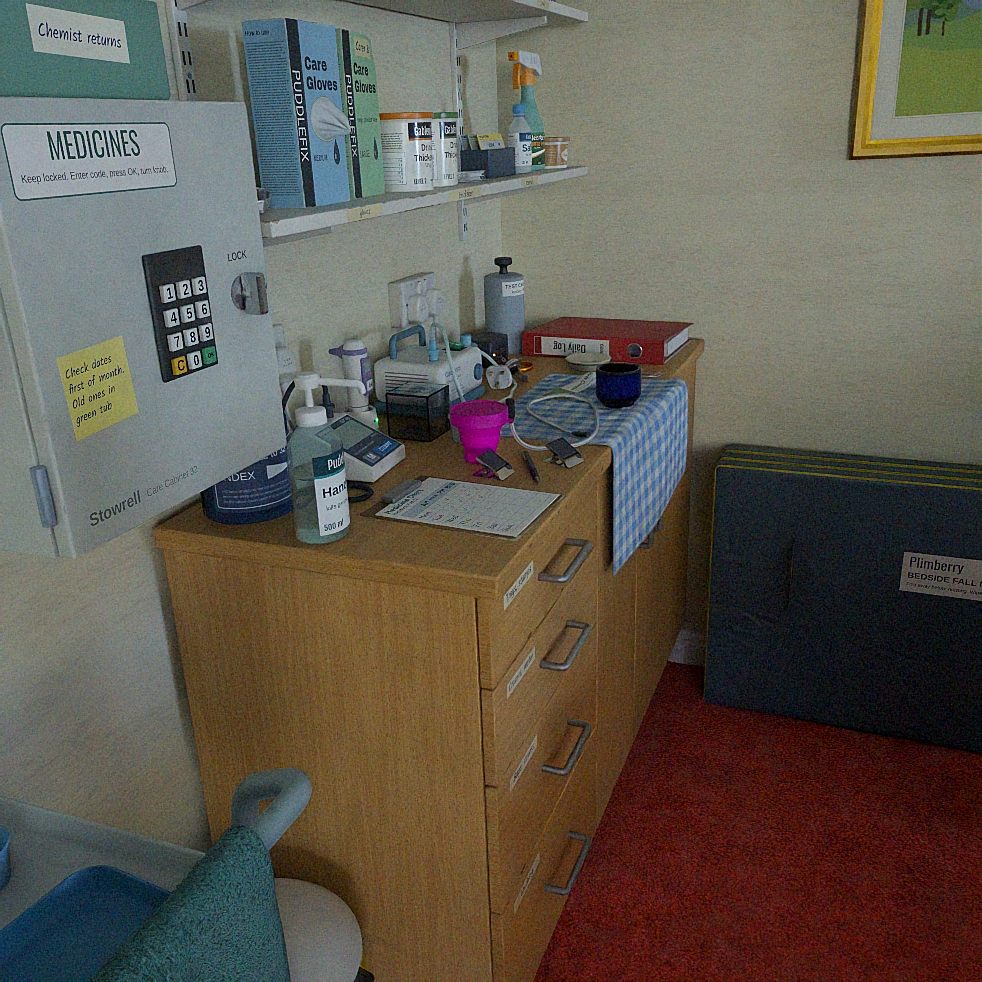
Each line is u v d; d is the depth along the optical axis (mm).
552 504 1252
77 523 798
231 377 967
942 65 1844
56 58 794
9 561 1056
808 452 2148
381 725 1217
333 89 1244
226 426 968
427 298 1867
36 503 791
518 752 1251
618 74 2071
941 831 1889
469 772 1188
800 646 2168
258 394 1013
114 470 830
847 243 2016
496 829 1205
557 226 2233
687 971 1599
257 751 1319
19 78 762
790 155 2000
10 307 729
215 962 594
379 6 1624
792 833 1894
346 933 1185
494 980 1300
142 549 1249
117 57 855
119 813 1262
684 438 1849
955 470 2019
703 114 2035
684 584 2368
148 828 1319
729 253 2111
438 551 1132
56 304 755
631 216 2162
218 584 1238
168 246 865
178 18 1198
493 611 1105
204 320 913
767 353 2154
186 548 1221
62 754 1159
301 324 1537
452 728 1174
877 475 1997
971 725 2084
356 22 1601
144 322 846
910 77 1869
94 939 715
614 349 1988
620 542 1571
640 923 1695
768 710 2254
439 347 1737
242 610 1238
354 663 1198
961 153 1870
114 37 850
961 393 2035
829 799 1984
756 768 2084
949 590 2000
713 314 2169
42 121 727
